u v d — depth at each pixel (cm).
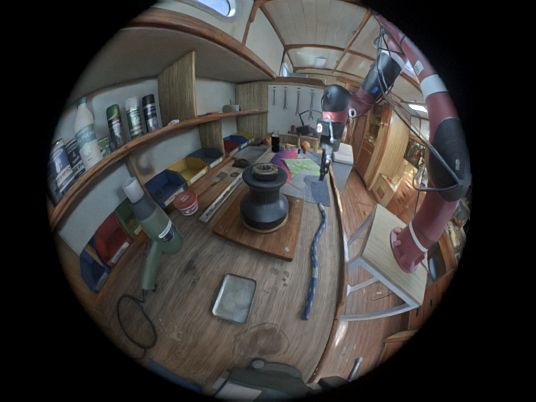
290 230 30.0
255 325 13.3
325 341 7.9
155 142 41.2
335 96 23.6
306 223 34.1
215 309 15.3
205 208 38.9
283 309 16.1
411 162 91.6
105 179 20.4
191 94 28.9
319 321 12.4
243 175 25.8
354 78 89.1
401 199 92.3
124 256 16.8
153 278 15.6
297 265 24.2
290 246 26.3
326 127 29.5
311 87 64.4
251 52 31.7
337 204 38.6
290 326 12.7
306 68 101.7
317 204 39.6
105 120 13.4
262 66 45.2
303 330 11.5
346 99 22.6
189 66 22.0
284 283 20.9
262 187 22.8
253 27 20.9
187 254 25.2
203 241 29.0
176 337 7.2
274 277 22.2
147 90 25.2
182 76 24.8
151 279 15.0
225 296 18.2
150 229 17.6
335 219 34.6
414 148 79.3
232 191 45.3
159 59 14.4
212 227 32.9
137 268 17.6
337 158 138.0
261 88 77.5
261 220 27.1
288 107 80.2
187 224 33.0
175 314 12.1
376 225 29.1
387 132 114.7
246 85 78.9
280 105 81.3
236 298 18.0
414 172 85.7
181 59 20.0
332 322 11.4
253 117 95.7
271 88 74.5
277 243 27.1
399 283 10.4
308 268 23.2
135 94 20.9
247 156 74.2
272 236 28.7
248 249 28.0
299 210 35.6
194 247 27.2
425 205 11.4
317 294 17.8
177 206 32.2
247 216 28.2
